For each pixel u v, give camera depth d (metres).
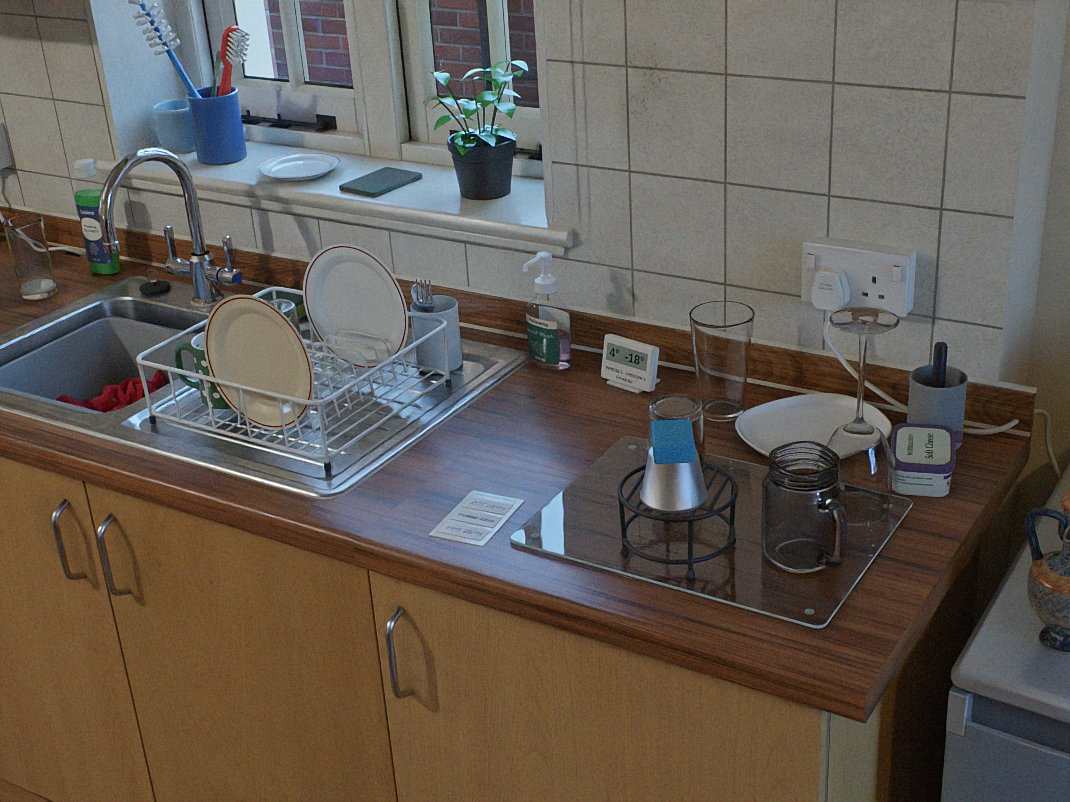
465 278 2.303
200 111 2.518
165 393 2.160
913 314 1.916
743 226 1.997
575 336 2.219
